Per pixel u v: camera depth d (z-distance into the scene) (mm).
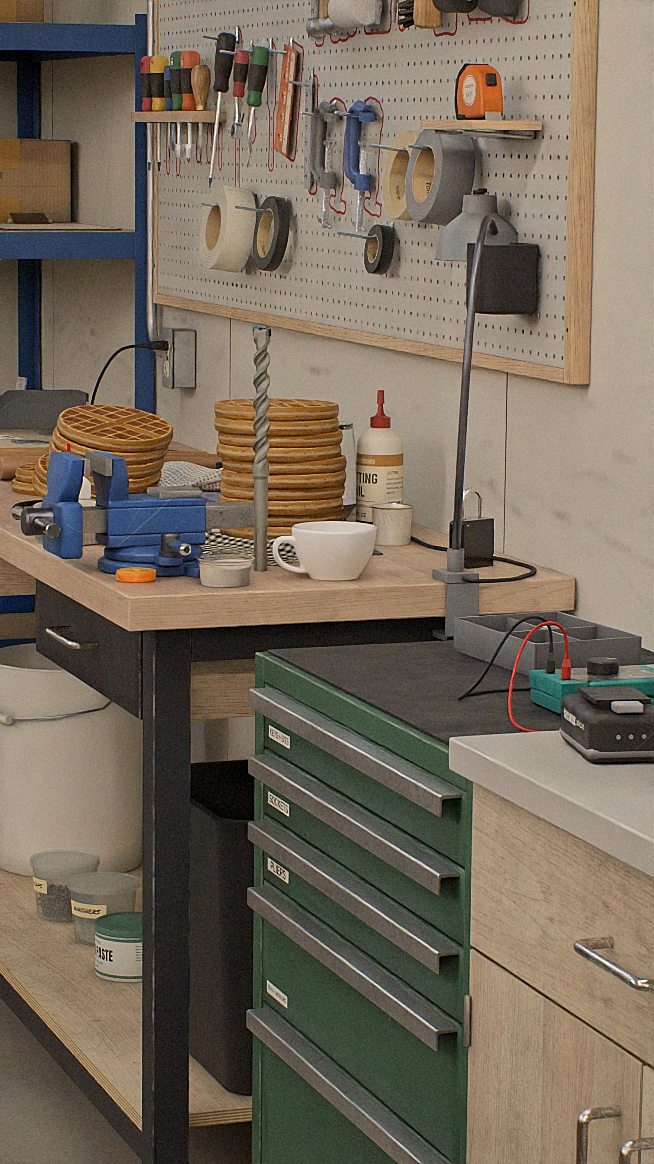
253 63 4835
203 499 3867
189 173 5304
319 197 4666
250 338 5098
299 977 3454
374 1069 3229
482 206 3935
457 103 3924
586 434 3825
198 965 4047
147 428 4546
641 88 3636
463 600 3803
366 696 3256
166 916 3785
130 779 5131
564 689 3146
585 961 2611
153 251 5520
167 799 3763
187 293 5344
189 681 3750
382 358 4506
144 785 3791
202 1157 4314
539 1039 2713
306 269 4737
